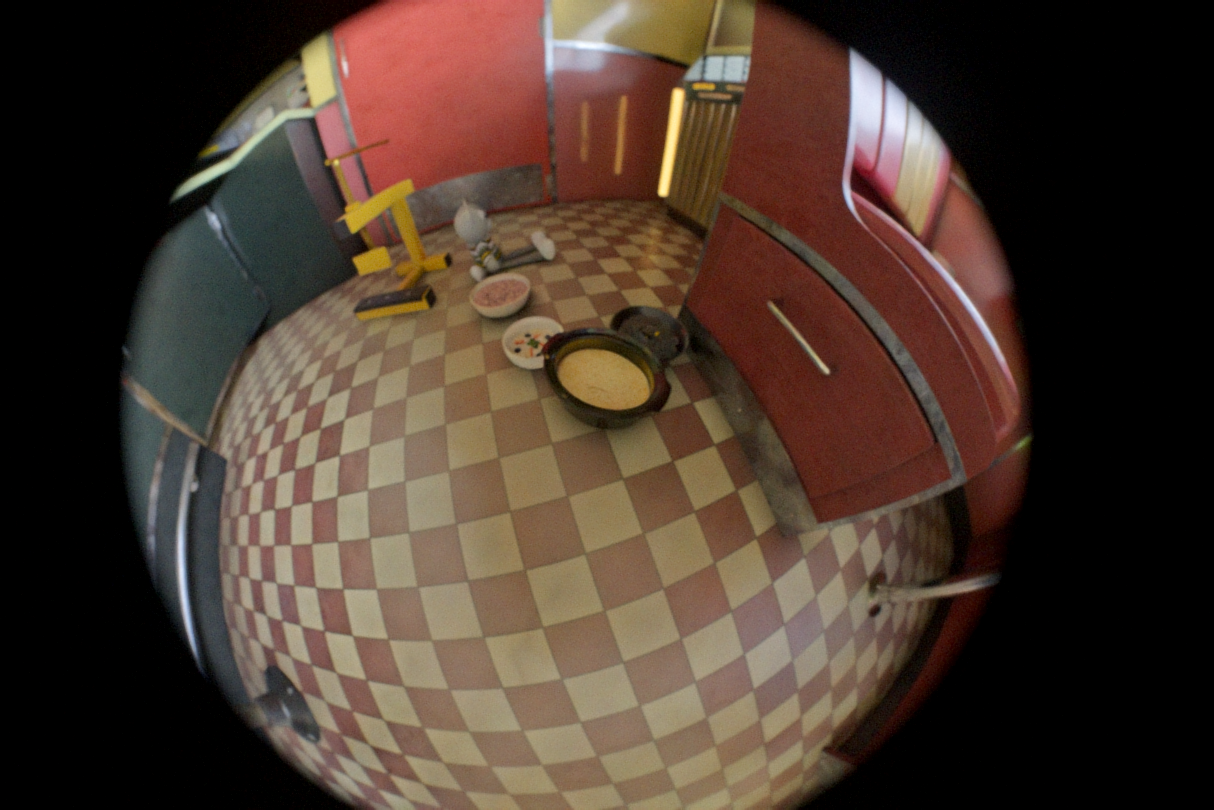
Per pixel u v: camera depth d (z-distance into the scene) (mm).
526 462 439
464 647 277
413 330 617
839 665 175
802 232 196
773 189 199
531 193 1025
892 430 143
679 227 986
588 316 623
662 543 369
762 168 193
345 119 307
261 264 482
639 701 231
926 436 98
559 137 792
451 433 465
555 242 848
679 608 314
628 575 346
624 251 813
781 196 194
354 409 492
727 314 379
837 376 211
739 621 289
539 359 489
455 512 392
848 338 183
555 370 434
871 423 171
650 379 443
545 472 431
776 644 251
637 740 184
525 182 962
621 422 430
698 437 461
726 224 311
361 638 250
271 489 367
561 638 296
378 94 289
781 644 248
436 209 928
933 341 80
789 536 354
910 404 117
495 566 351
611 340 469
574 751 175
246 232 311
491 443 456
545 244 707
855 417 194
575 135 795
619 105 663
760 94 104
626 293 676
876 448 166
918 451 108
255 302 542
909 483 123
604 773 140
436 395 508
